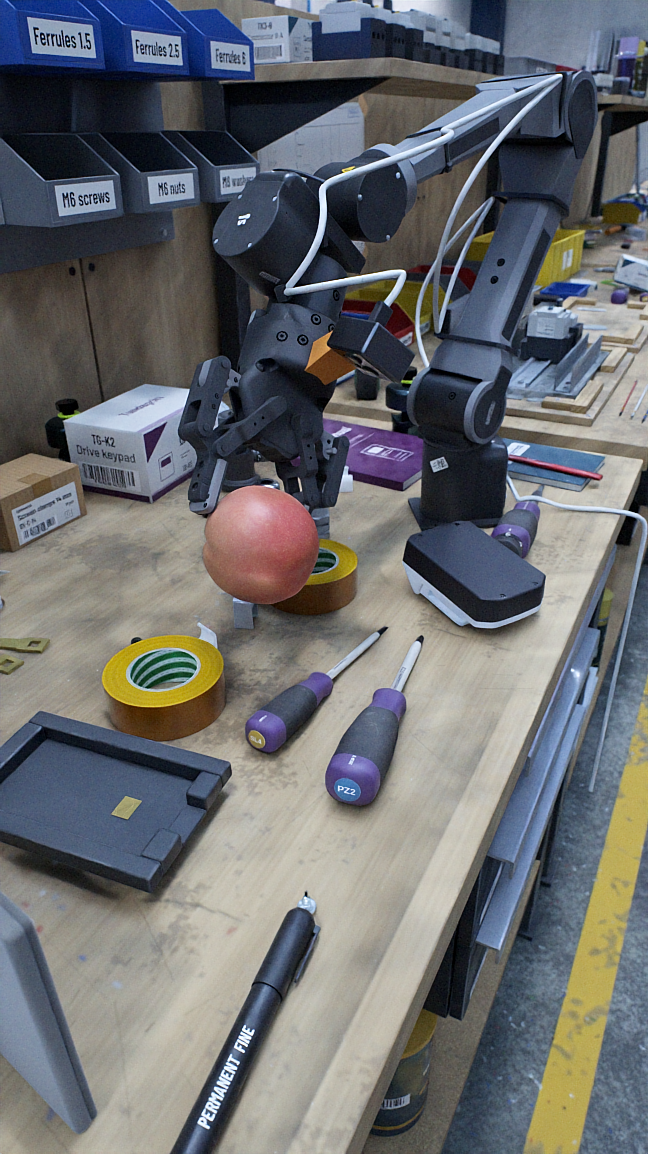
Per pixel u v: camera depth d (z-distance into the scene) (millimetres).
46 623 683
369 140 1621
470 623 646
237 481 918
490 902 831
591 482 932
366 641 639
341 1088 347
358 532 826
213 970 398
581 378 1223
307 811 491
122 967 400
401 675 591
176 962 402
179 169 866
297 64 1020
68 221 742
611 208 3354
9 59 664
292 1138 330
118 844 452
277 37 1069
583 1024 1268
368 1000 383
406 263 1933
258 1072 354
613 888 1495
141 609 701
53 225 727
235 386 550
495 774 516
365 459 973
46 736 532
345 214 581
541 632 659
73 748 523
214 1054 361
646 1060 1216
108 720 569
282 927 402
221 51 882
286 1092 346
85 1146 328
